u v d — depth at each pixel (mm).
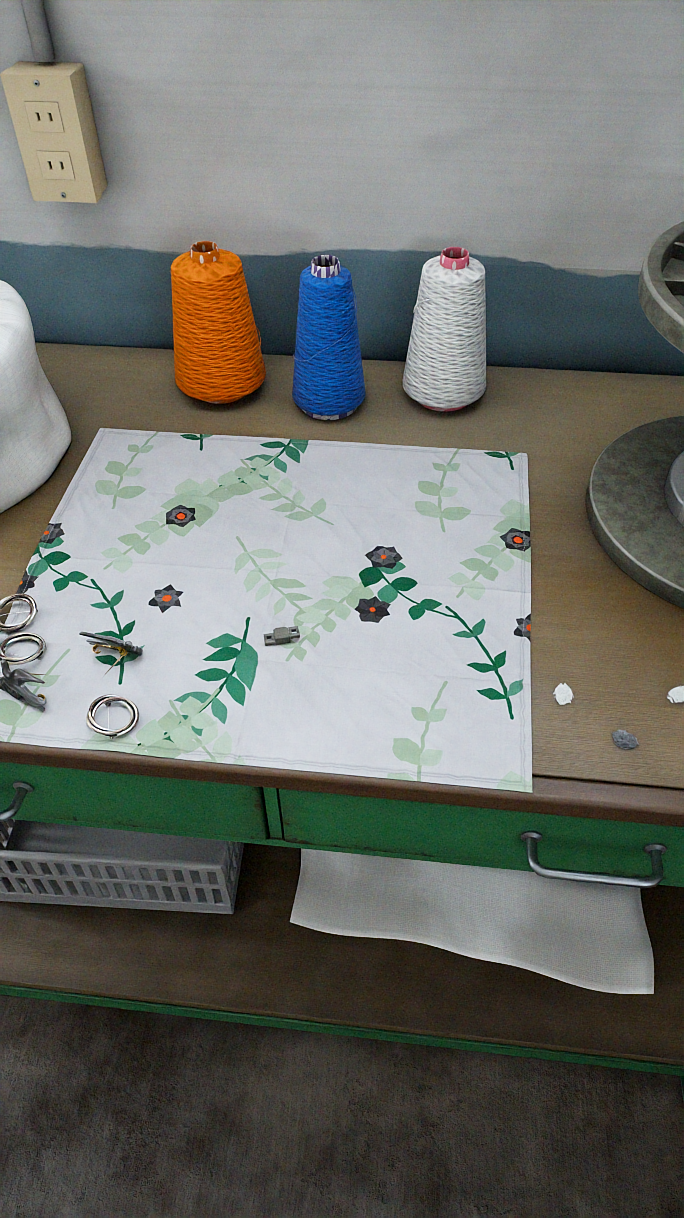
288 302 1041
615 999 1154
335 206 952
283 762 677
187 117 903
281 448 949
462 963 1189
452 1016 1142
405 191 932
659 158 880
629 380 1034
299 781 675
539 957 1191
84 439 967
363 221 960
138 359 1078
